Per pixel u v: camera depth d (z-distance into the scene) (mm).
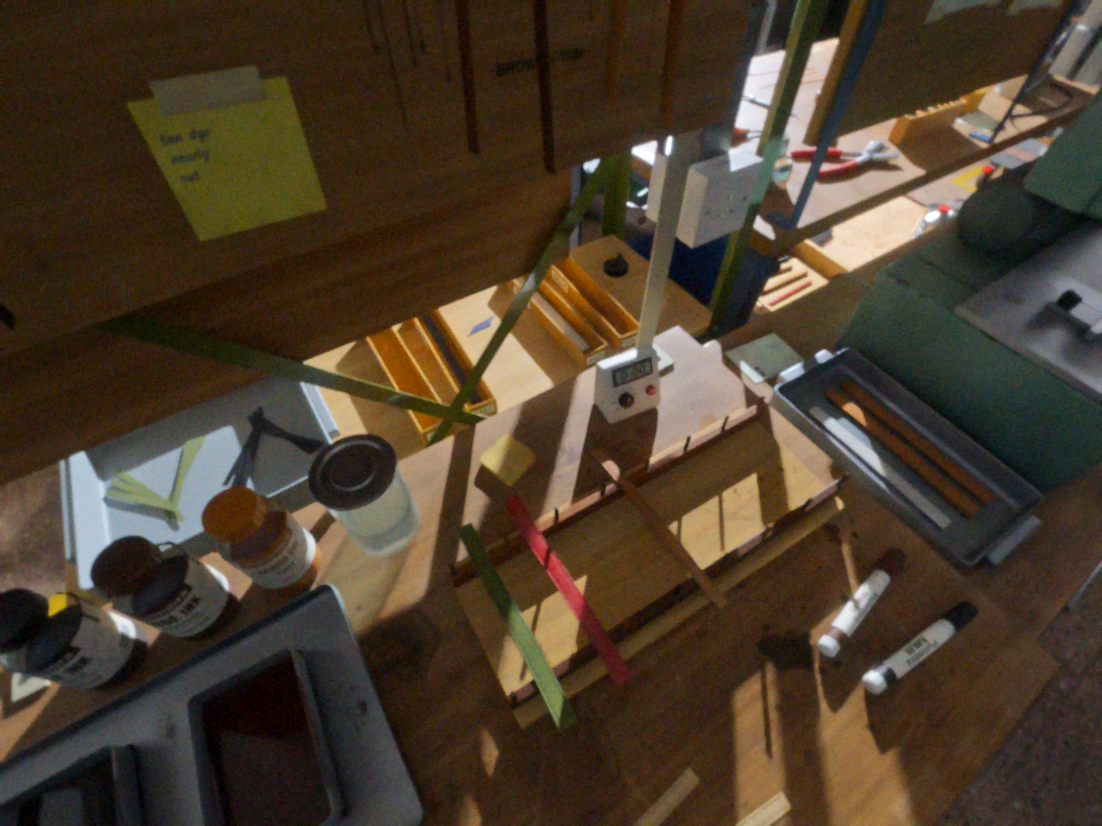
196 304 414
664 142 358
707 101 423
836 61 643
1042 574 568
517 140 355
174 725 410
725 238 948
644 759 399
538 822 374
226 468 732
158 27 217
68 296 267
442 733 411
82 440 436
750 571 483
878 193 921
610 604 465
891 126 1112
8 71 199
